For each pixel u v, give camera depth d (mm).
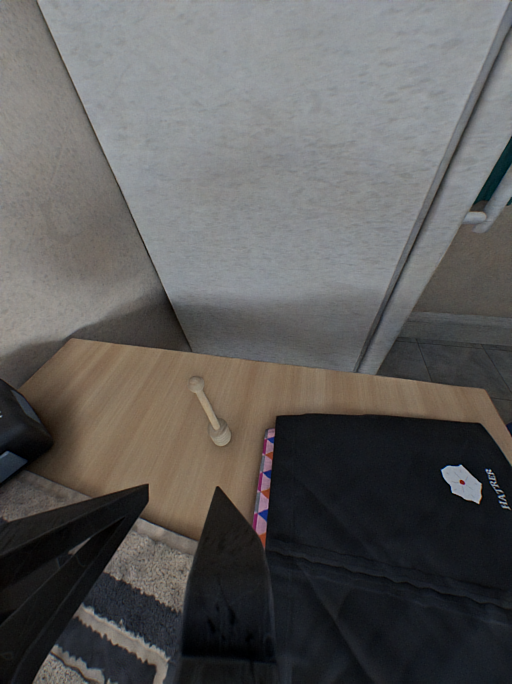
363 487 190
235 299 540
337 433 223
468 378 1049
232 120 306
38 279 348
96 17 267
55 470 233
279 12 235
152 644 146
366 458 205
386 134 282
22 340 336
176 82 291
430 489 185
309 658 135
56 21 276
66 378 319
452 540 163
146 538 184
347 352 584
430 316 1140
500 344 1155
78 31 278
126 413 270
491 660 128
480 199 731
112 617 156
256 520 184
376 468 199
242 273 481
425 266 386
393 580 153
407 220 343
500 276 942
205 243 450
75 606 78
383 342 532
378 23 227
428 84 247
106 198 447
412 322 1179
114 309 494
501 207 333
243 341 650
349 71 253
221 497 101
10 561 59
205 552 60
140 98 311
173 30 260
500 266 915
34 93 320
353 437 219
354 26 231
